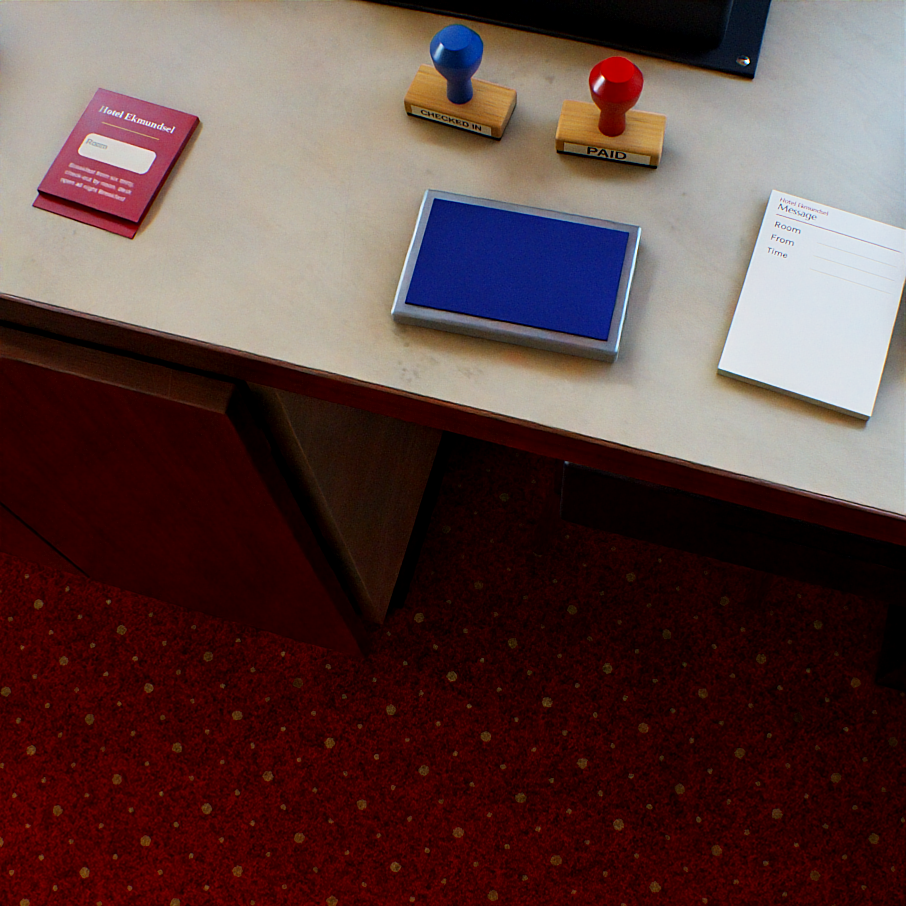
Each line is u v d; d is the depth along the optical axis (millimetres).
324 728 1302
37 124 669
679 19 641
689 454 582
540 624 1329
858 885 1215
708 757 1269
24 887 1257
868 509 567
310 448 808
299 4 687
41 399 712
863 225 613
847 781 1252
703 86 653
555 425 590
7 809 1287
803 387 584
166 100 669
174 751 1301
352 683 1317
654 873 1232
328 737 1298
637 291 612
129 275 631
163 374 648
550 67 663
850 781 1252
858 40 660
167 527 930
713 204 628
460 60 599
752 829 1241
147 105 663
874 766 1255
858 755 1260
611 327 594
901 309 602
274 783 1284
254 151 654
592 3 649
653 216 627
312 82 667
